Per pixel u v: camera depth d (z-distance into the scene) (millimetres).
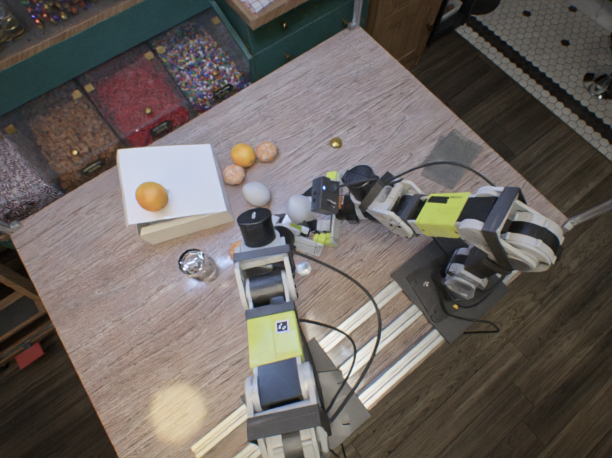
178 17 1096
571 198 1774
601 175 1818
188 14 1109
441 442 1410
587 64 2068
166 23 1087
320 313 820
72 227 893
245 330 807
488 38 2137
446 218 528
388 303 827
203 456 722
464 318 770
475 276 628
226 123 999
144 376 774
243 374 775
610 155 1859
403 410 1449
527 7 2225
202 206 807
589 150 1869
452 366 1506
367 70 1064
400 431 1423
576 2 2205
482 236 476
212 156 875
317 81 1050
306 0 1050
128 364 782
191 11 1107
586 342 1539
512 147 1876
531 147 1876
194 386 767
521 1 2243
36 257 866
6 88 947
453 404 1456
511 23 2179
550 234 464
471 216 498
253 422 359
